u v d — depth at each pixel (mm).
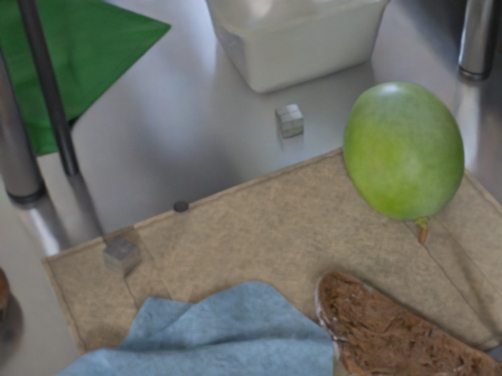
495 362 690
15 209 813
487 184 833
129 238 789
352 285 739
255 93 912
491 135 874
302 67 898
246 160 852
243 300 742
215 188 830
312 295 751
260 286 754
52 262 772
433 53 952
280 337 716
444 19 989
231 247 783
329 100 906
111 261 755
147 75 929
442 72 933
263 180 833
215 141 868
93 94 909
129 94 911
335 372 704
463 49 909
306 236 791
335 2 835
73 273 765
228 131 877
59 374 676
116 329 729
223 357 689
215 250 781
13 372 706
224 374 681
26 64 937
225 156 856
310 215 806
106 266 767
